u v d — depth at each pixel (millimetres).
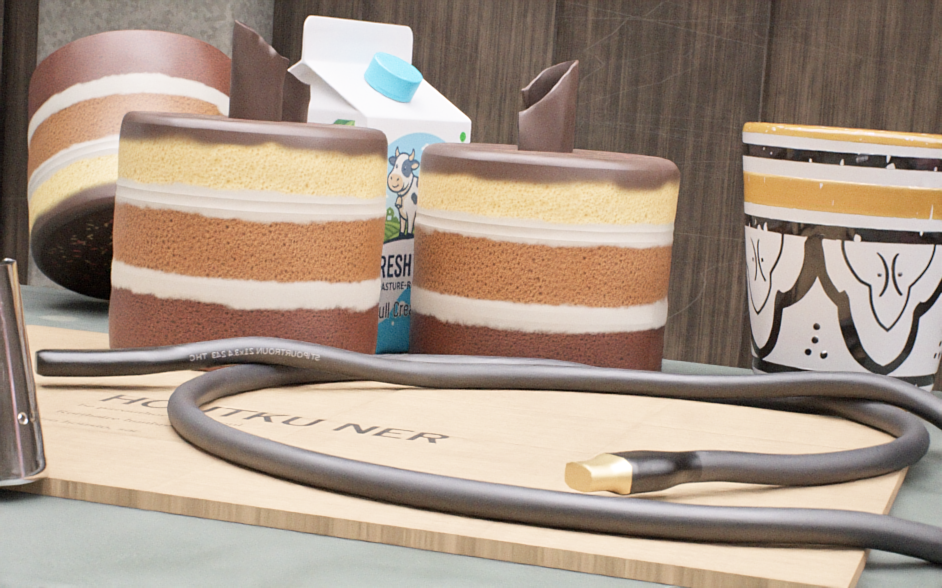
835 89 835
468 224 605
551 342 601
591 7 870
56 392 521
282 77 600
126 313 586
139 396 524
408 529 391
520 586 366
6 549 367
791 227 598
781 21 842
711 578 373
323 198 575
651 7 859
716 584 373
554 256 597
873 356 598
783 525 392
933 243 593
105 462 434
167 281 574
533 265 598
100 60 719
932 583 394
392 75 660
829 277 594
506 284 600
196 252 570
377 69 662
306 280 575
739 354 860
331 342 584
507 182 597
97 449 448
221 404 520
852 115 833
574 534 395
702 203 857
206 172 567
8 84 980
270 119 601
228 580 356
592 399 574
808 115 841
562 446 493
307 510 400
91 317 711
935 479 506
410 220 665
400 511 405
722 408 574
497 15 883
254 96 597
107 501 411
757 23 841
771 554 389
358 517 397
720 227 855
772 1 843
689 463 435
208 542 384
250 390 546
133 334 584
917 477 507
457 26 891
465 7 889
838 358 599
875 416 551
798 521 393
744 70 845
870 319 594
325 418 510
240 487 417
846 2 830
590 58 873
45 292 777
